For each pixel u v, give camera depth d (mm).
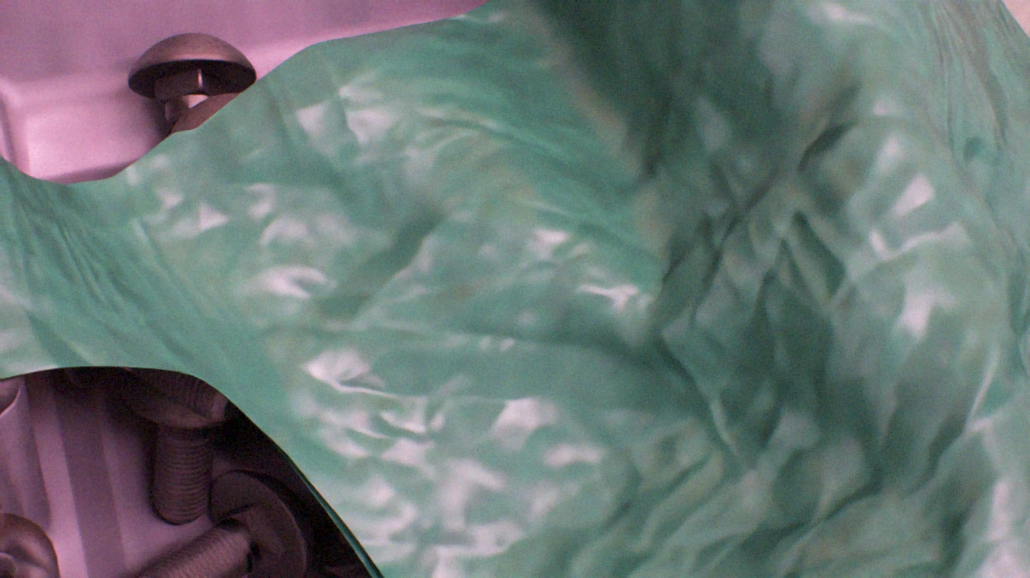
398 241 628
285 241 630
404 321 623
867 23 601
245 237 628
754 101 612
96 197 622
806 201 590
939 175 589
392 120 633
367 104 634
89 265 592
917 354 570
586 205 631
